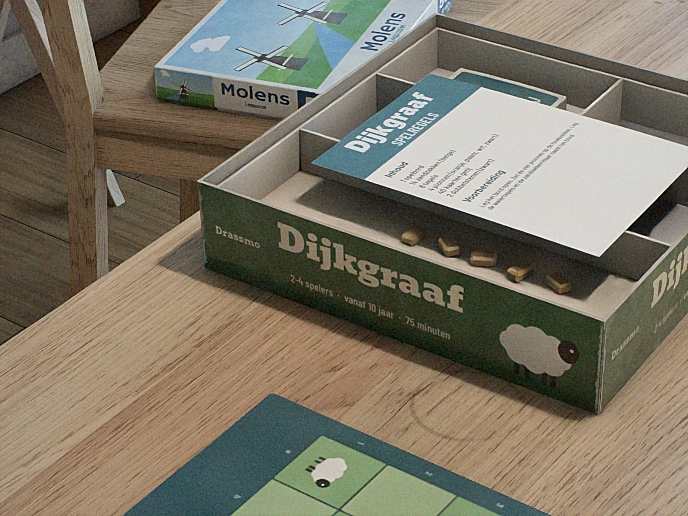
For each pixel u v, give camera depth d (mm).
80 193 2004
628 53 1387
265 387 1036
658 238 1117
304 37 1985
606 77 1238
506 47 1276
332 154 1150
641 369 1043
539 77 1271
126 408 1023
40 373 1053
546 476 964
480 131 1170
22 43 2956
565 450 982
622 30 1421
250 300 1112
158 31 2109
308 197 1169
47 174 2728
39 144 2808
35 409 1024
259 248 1104
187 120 1922
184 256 1157
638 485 956
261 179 1160
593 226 1069
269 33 1996
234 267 1127
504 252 1107
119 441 998
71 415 1019
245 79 1903
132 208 2638
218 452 984
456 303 1029
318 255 1076
